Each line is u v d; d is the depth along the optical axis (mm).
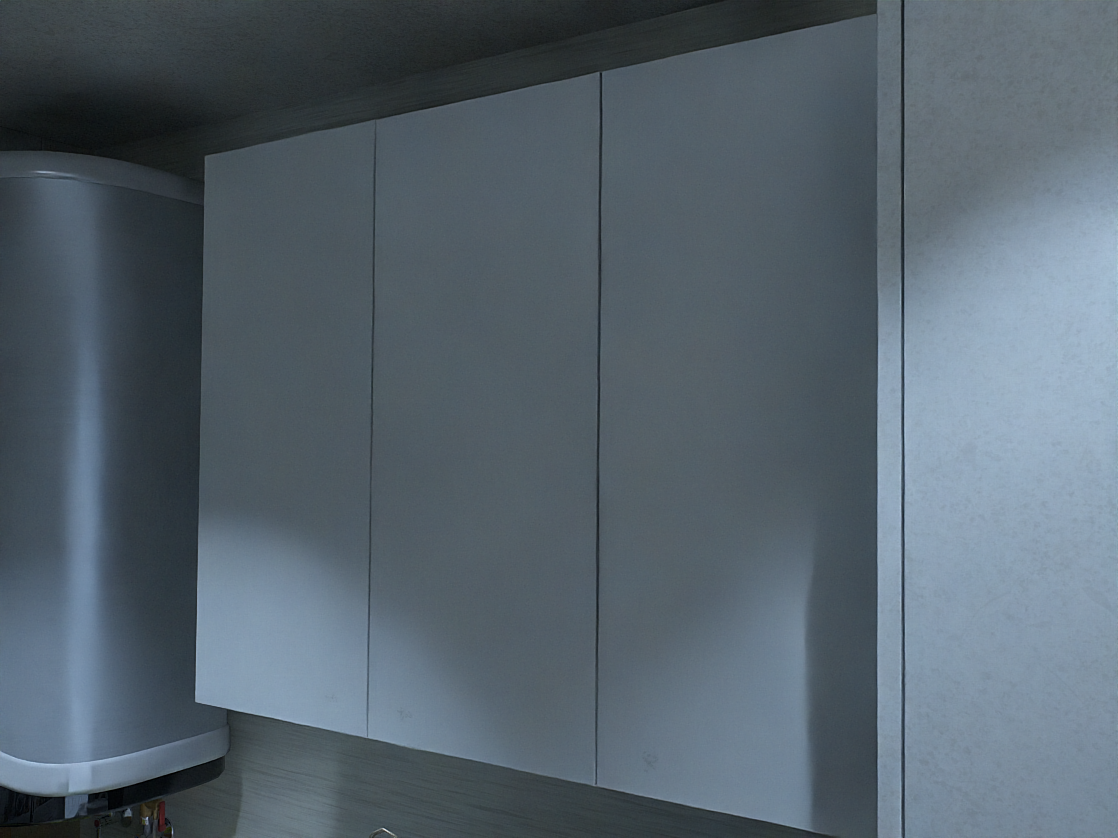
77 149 2287
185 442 1874
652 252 1188
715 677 1132
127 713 1774
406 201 1387
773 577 1101
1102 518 808
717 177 1148
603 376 1218
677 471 1164
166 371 1842
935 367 878
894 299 898
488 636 1296
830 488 1071
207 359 1591
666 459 1171
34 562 1704
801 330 1092
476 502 1311
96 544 1741
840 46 1078
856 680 1051
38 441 1710
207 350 1592
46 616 1706
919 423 884
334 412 1446
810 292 1088
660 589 1171
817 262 1085
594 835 1592
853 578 1055
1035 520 833
